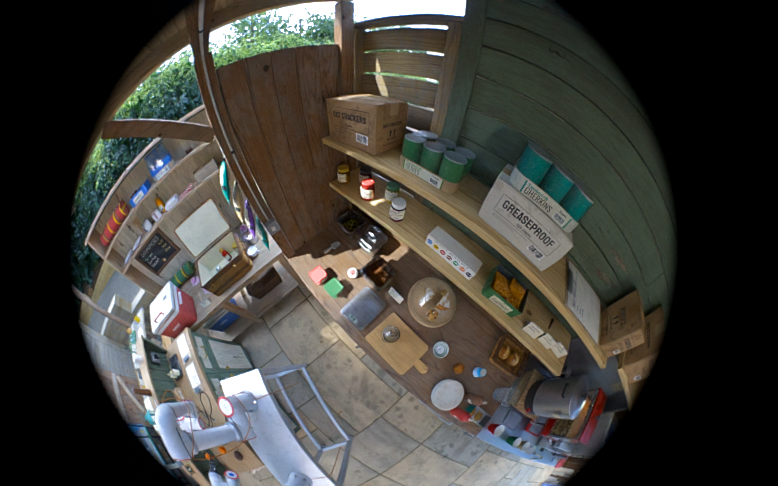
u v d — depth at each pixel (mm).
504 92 286
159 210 648
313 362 1473
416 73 464
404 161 540
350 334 877
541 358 422
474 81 325
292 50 328
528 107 262
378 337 857
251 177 602
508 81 249
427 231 772
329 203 1128
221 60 1348
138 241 497
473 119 430
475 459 689
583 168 218
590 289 297
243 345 1459
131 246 448
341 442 913
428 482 576
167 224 766
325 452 873
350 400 1272
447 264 681
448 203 475
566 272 348
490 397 624
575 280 324
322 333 1654
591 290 294
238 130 439
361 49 480
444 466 714
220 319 1276
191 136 292
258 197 690
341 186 933
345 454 684
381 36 386
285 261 1417
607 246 216
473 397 575
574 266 355
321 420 1113
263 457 335
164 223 735
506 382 661
